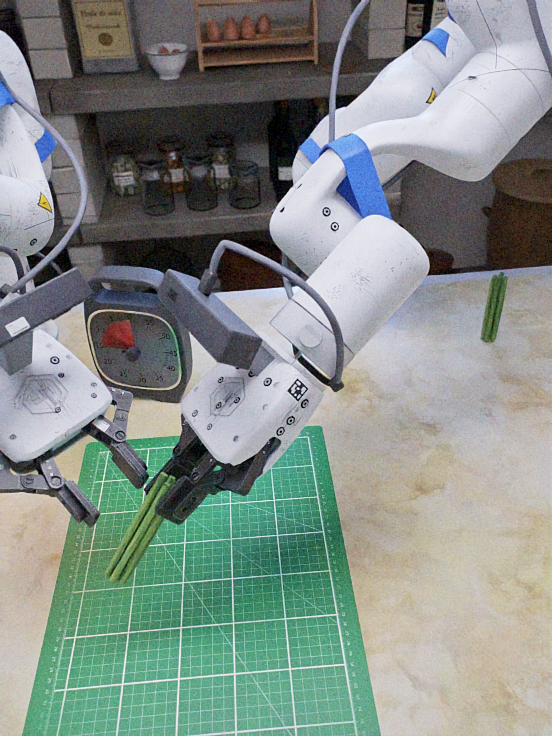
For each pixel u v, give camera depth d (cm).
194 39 223.3
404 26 202.5
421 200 265.8
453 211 270.1
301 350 55.5
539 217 235.0
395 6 198.8
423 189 263.1
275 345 56.1
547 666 61.8
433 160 63.2
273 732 57.7
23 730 58.7
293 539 73.4
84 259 224.6
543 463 81.4
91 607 67.7
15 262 61.3
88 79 200.2
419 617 65.9
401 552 71.9
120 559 60.8
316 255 62.2
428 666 62.1
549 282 114.0
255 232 266.5
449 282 115.2
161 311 83.4
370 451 83.9
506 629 64.7
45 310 53.7
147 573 70.6
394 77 75.9
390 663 62.4
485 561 70.7
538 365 96.4
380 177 81.5
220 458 54.7
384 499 77.8
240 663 62.6
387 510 76.5
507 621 65.4
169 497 57.5
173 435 87.5
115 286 240.8
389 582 69.1
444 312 108.0
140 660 63.2
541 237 238.3
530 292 111.7
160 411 91.3
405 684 60.9
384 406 90.5
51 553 73.5
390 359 98.7
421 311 108.4
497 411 89.0
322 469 81.4
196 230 219.1
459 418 88.2
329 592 68.1
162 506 57.6
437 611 66.4
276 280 244.3
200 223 217.8
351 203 68.0
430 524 74.7
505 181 240.6
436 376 95.2
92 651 64.1
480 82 60.9
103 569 71.2
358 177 60.6
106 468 82.8
